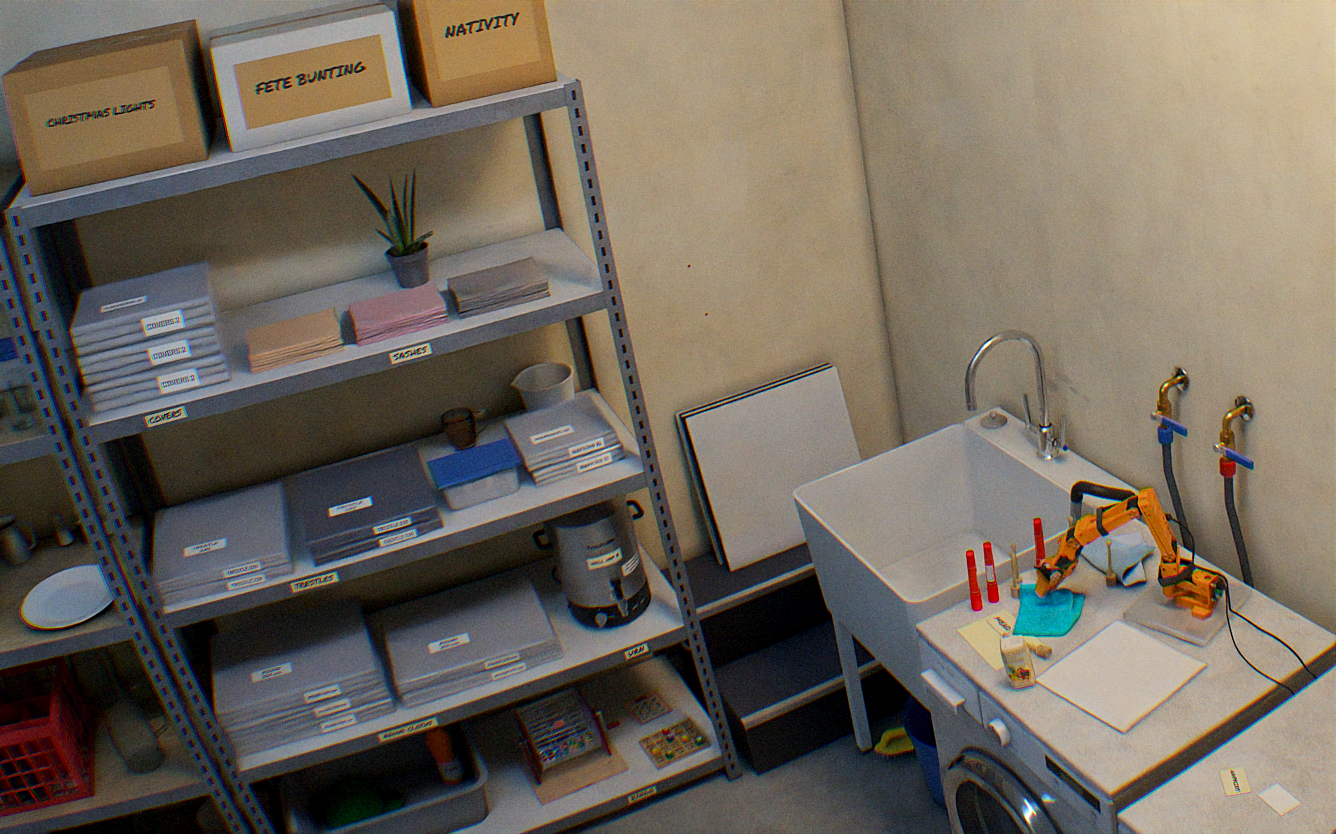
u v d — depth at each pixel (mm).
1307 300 2022
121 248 2310
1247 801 1612
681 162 3078
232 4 2429
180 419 1987
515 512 2393
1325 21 1885
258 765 2066
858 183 3374
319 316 2306
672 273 3087
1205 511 2361
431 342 2273
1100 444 2644
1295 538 2140
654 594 2761
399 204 2680
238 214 2465
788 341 3293
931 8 2905
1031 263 2745
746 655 2985
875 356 3455
